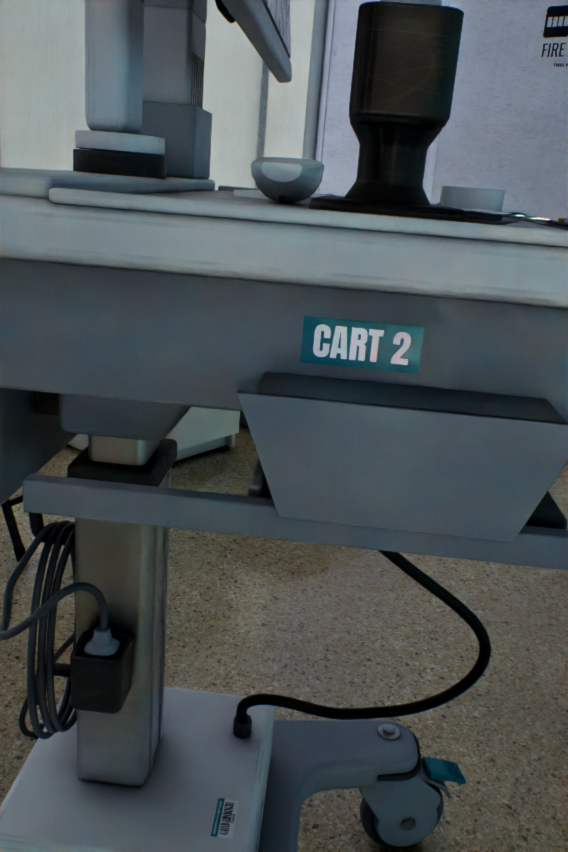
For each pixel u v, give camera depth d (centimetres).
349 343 47.7
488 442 43.1
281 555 197.3
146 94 79.4
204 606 171.3
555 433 42.6
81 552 73.0
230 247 40.1
